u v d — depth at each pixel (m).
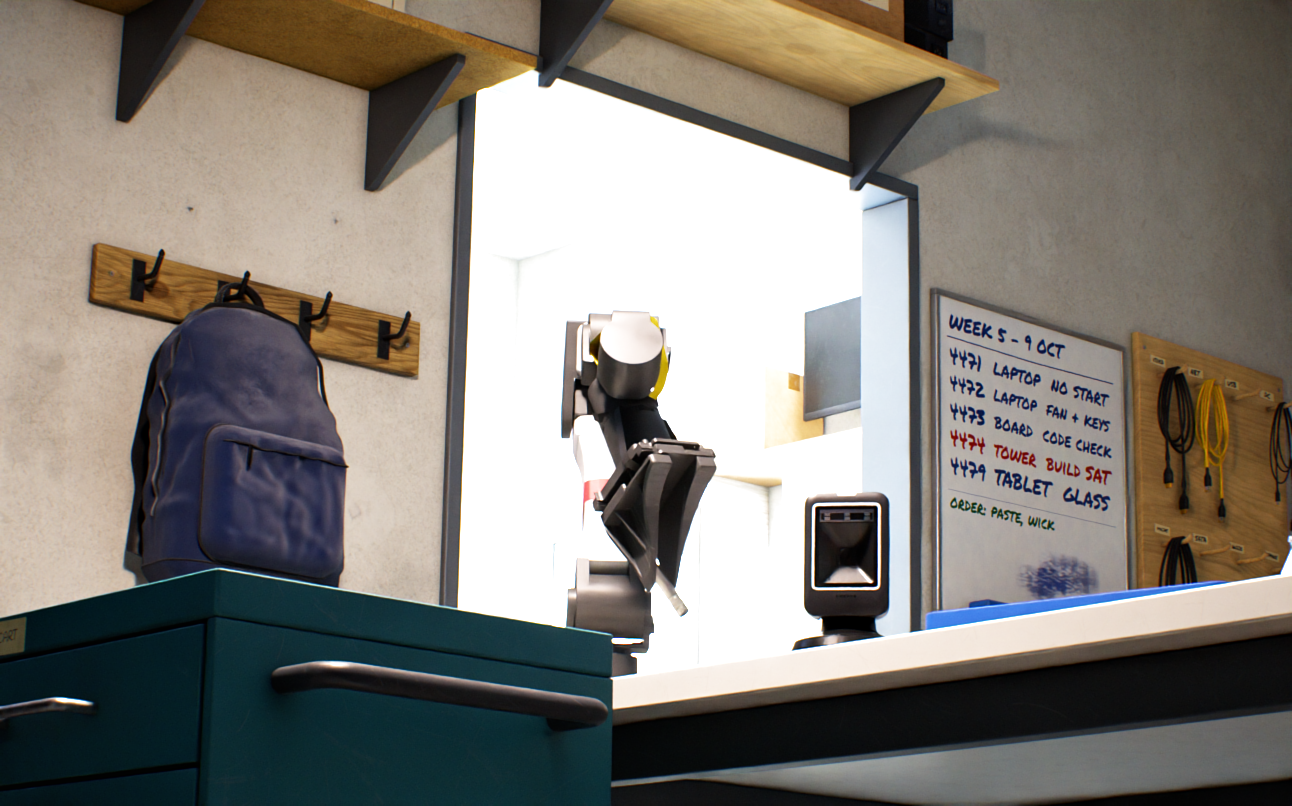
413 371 4.138
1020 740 2.036
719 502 7.486
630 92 4.567
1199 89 5.758
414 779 2.005
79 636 2.051
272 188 4.037
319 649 1.967
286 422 3.783
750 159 4.831
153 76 3.823
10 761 2.097
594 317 2.535
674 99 4.653
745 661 2.171
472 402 8.146
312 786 1.942
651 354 2.427
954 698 2.070
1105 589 5.218
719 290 7.644
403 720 2.008
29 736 2.080
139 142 3.886
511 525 8.161
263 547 3.655
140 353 3.828
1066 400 5.233
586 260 8.118
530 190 7.710
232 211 3.980
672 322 7.771
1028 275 5.238
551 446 8.085
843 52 4.697
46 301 3.735
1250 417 5.646
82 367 3.758
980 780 2.741
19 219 3.726
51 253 3.753
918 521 4.879
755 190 7.605
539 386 8.179
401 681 1.926
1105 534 5.247
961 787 2.806
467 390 8.141
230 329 3.796
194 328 3.763
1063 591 5.128
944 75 4.792
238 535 3.633
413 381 4.159
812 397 7.081
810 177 4.919
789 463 5.275
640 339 2.437
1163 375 5.407
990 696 2.043
